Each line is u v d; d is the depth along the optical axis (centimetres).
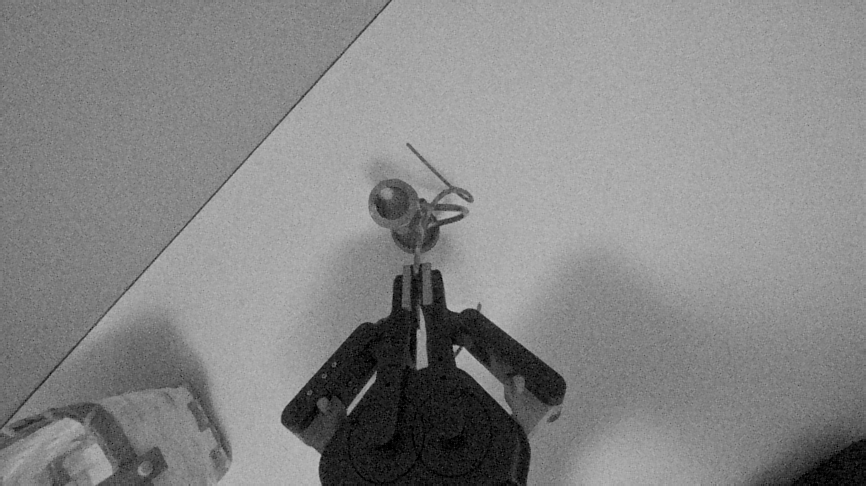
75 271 29.1
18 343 29.7
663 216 30.3
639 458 28.2
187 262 34.9
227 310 33.8
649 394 28.7
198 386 33.2
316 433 13.7
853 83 29.8
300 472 31.2
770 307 28.5
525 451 11.4
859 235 28.3
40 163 21.7
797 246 28.8
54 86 19.7
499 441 11.7
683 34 32.0
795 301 28.3
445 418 11.8
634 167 31.0
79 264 29.0
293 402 14.2
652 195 30.6
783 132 30.0
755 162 29.9
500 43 33.9
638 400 28.7
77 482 31.2
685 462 27.8
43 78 19.1
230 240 34.7
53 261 27.0
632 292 29.8
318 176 34.4
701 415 28.1
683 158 30.6
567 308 30.2
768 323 28.3
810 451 26.9
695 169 30.4
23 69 18.2
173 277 34.9
